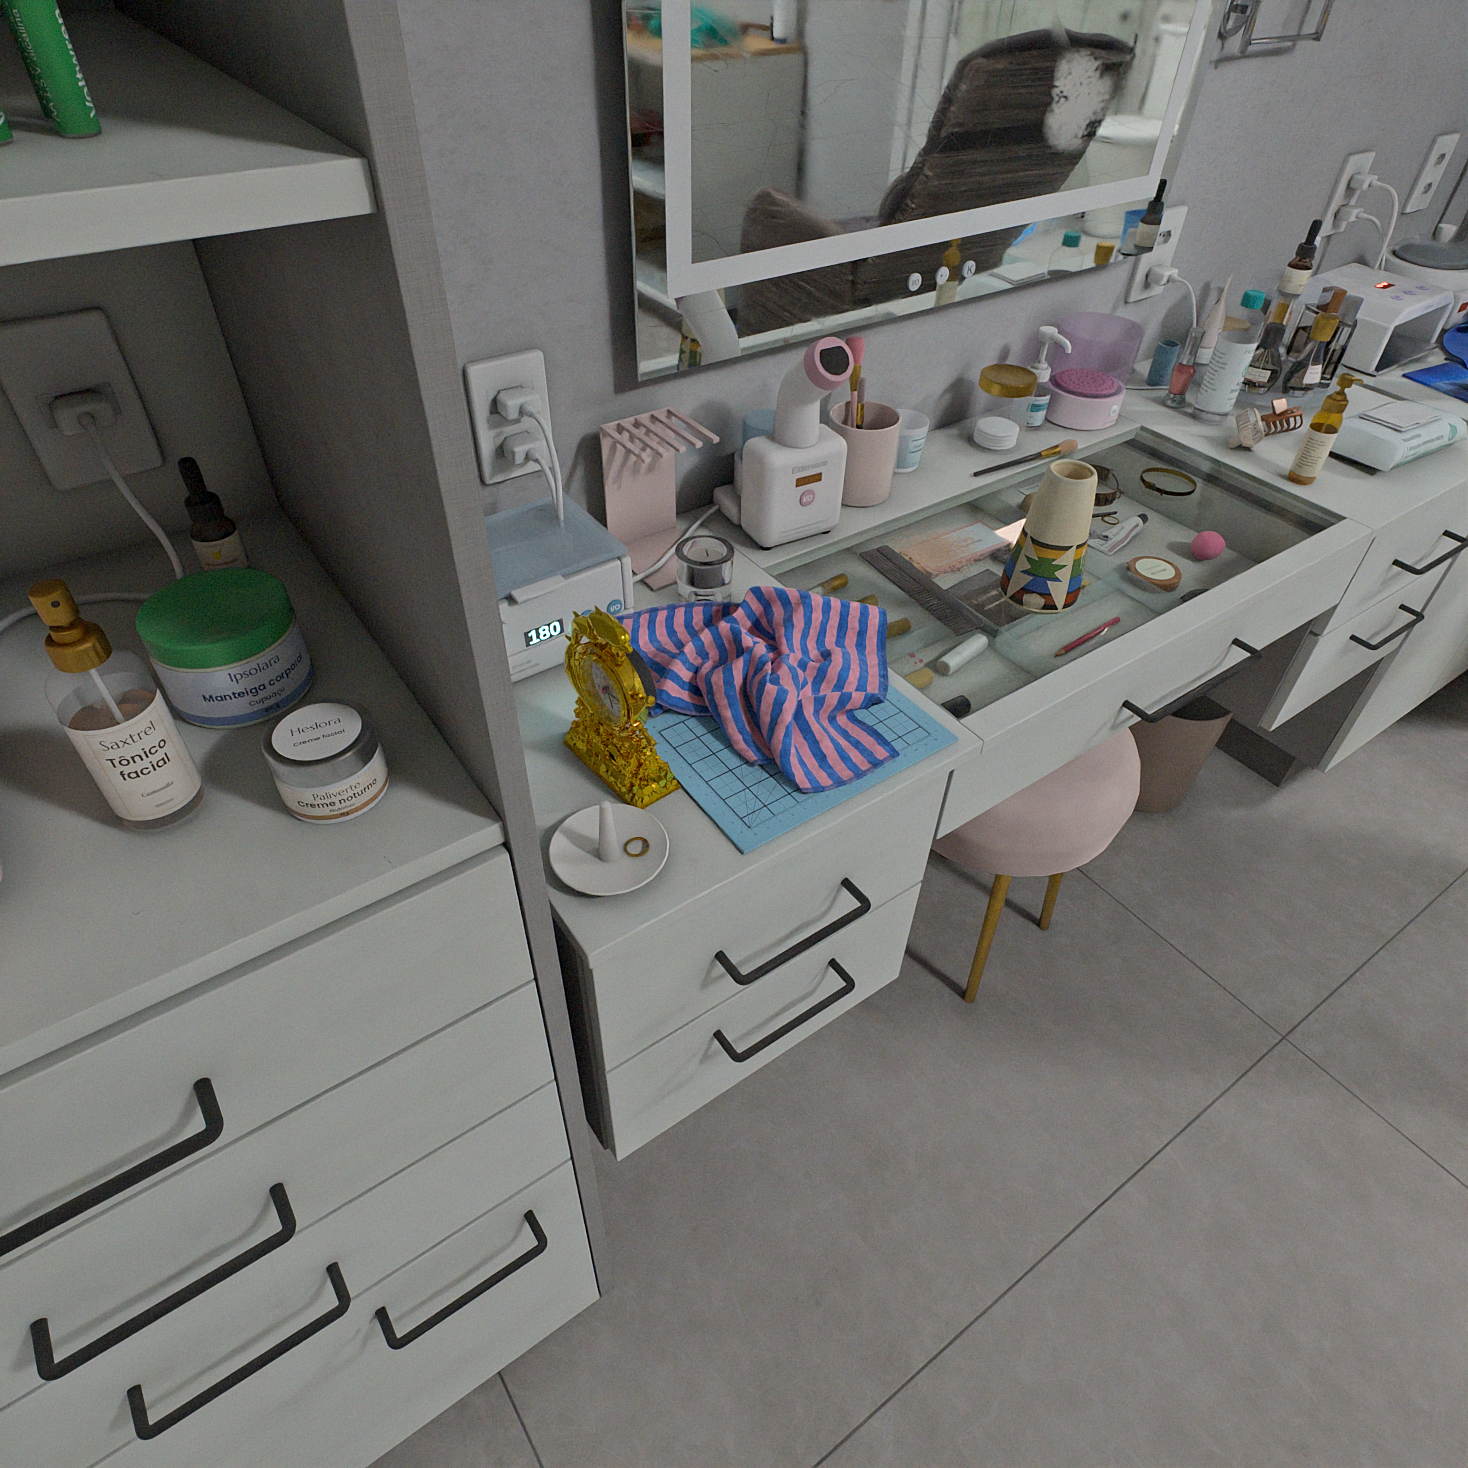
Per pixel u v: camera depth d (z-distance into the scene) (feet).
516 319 2.978
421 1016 2.065
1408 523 4.116
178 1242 2.019
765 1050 3.279
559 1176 2.901
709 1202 4.281
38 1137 1.638
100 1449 2.290
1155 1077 4.774
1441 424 4.265
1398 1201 4.359
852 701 2.811
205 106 1.303
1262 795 6.241
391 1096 2.167
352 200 1.135
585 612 2.973
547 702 2.958
